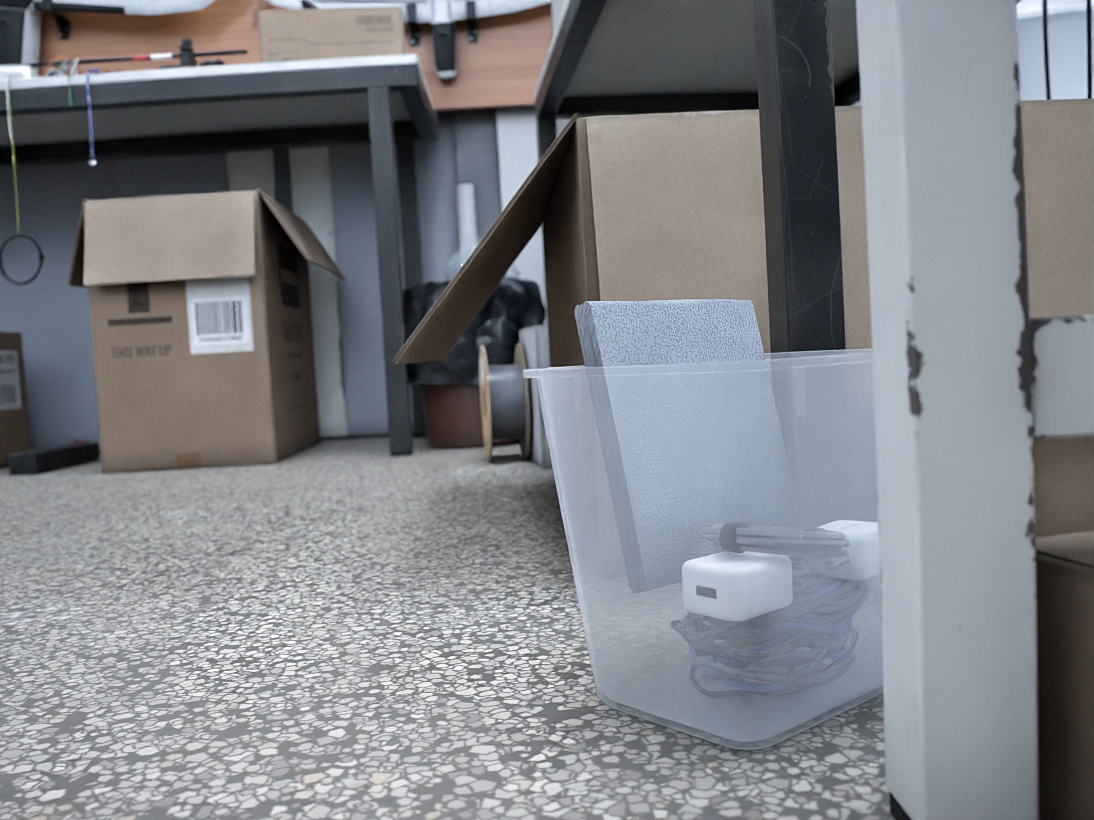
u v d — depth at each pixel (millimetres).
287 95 1874
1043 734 346
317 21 1961
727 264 744
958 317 316
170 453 1872
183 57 2137
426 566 864
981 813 325
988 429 318
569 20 1569
